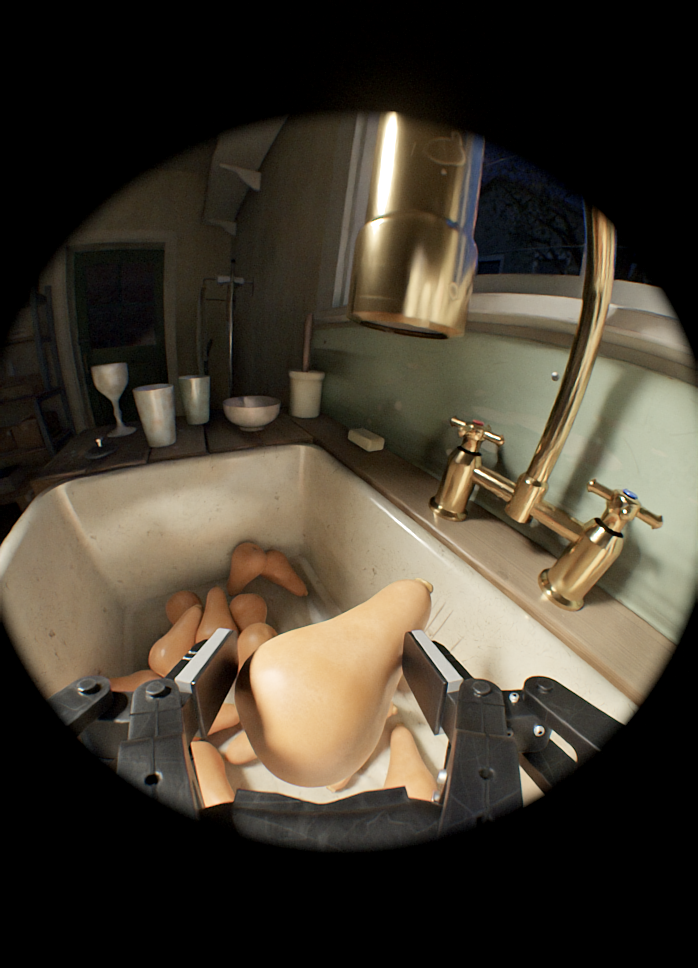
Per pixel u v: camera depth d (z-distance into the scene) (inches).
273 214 29.34
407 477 14.32
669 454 4.81
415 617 4.25
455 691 2.18
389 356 15.77
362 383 18.84
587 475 7.54
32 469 54.59
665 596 4.92
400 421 16.25
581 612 6.34
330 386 22.97
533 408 9.01
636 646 4.74
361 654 3.26
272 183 27.91
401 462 16.21
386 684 3.10
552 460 7.00
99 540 11.35
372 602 4.53
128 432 15.50
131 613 13.69
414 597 4.58
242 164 28.29
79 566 9.75
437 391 13.24
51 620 6.17
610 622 5.80
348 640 3.46
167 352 69.58
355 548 14.07
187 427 17.86
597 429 6.93
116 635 11.31
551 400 8.27
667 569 4.96
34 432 42.51
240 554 16.00
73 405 57.15
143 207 40.60
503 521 11.26
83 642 7.80
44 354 40.28
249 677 2.80
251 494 16.46
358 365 18.79
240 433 17.64
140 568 13.79
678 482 4.62
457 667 2.64
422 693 2.64
